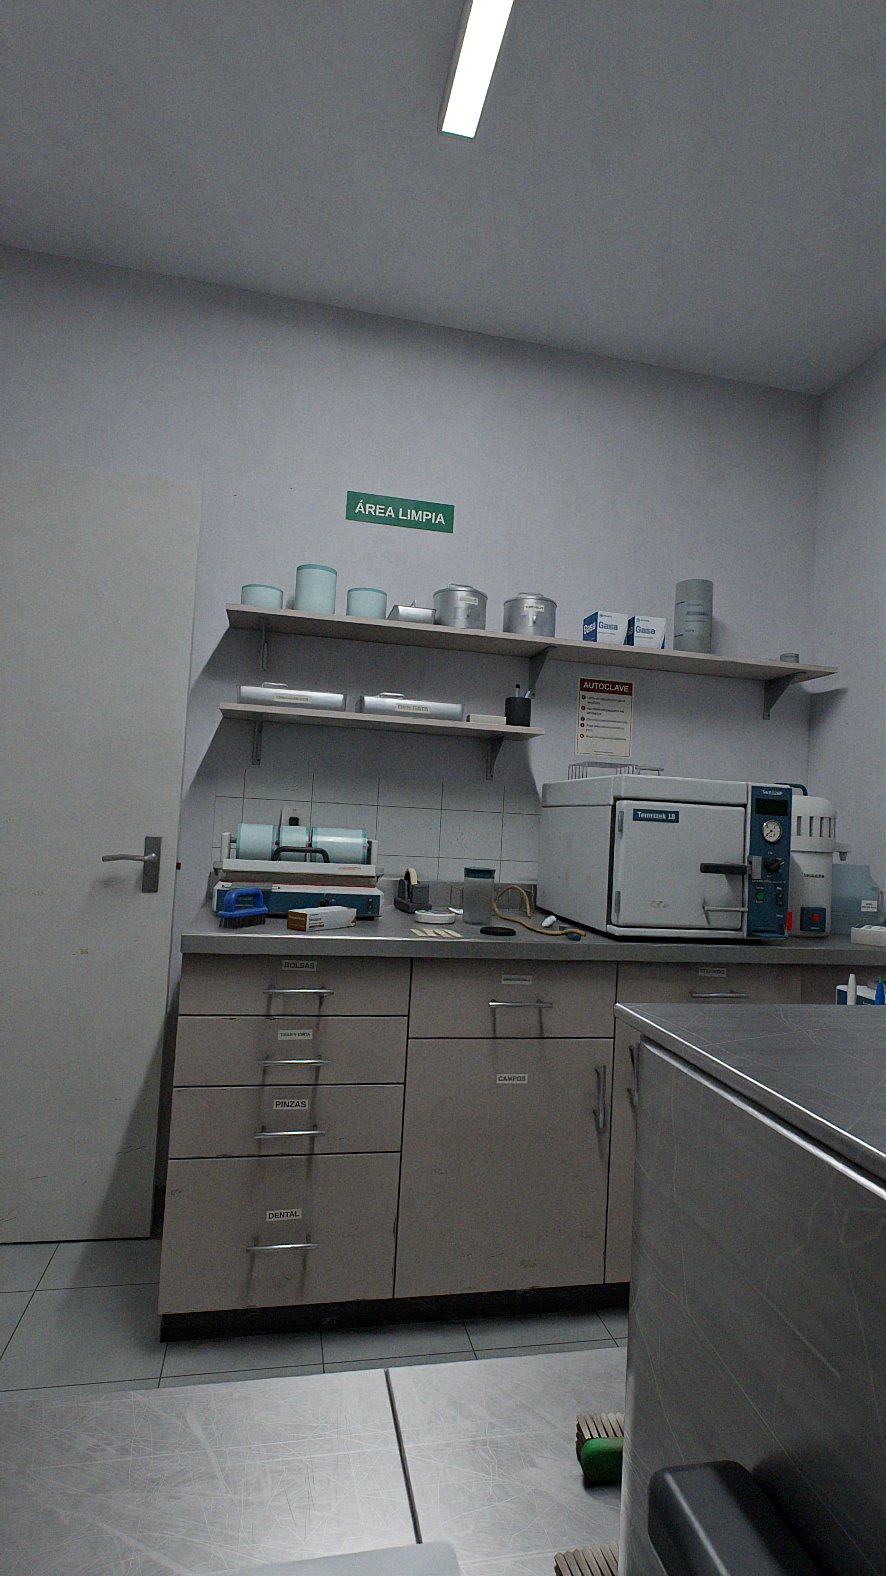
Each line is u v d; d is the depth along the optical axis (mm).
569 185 1900
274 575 2331
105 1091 2065
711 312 2333
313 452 2368
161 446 2278
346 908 1843
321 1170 1690
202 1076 1648
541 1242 1784
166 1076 2219
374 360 2417
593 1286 1877
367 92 1685
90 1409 335
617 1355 387
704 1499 96
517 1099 1785
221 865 1993
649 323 2398
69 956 2061
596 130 1746
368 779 2363
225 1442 321
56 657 2082
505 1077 1780
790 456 2704
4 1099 2019
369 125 1765
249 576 2316
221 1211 1646
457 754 2425
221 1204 1646
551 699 2494
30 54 1640
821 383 2664
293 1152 1680
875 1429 83
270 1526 284
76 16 1555
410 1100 1735
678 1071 127
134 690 2116
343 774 2351
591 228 2032
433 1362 1662
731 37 1527
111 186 1979
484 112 1664
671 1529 94
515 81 1642
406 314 2418
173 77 1674
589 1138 1816
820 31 1507
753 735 2636
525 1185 1781
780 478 2693
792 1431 96
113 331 2262
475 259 2166
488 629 2460
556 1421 342
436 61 1608
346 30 1554
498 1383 363
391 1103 1726
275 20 1542
